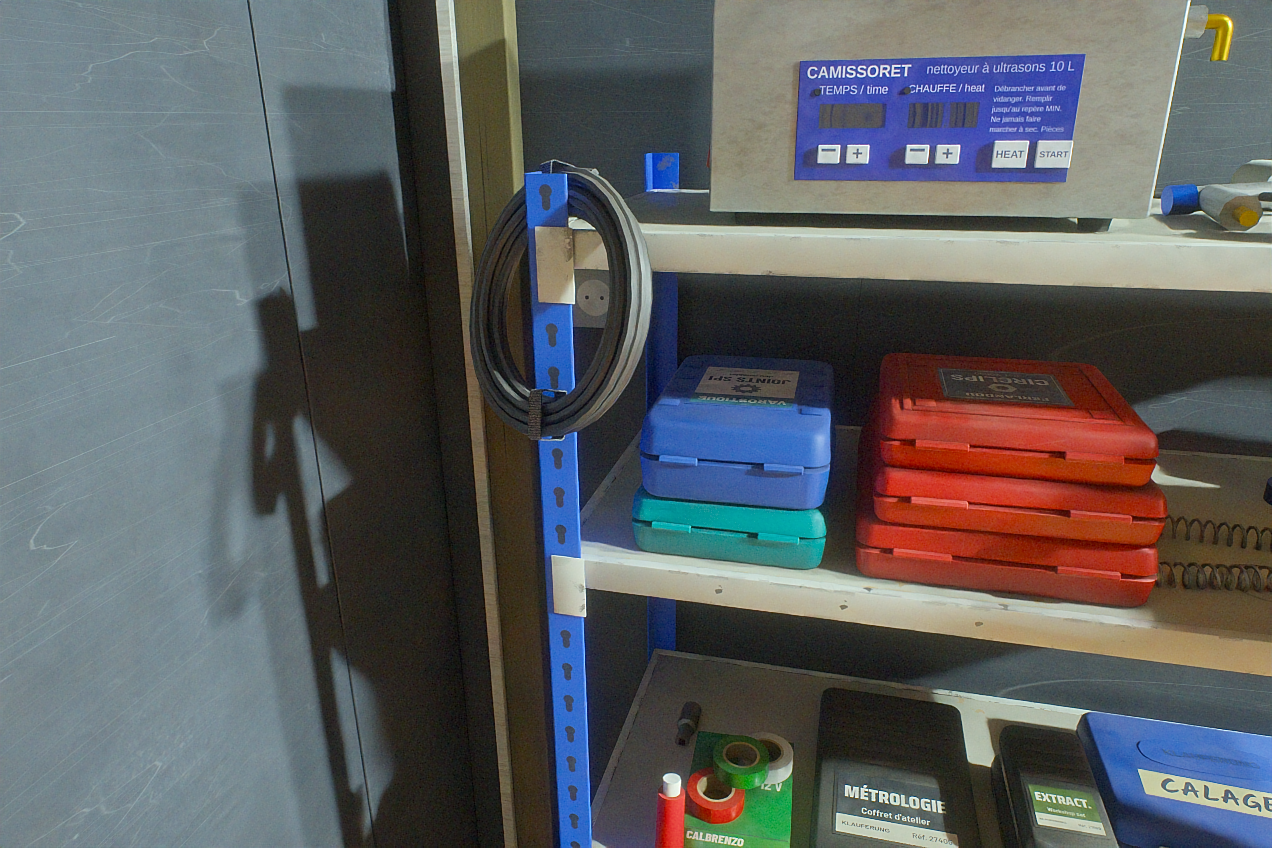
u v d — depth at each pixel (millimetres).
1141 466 652
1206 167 942
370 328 1101
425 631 1316
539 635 1343
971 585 717
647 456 752
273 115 891
